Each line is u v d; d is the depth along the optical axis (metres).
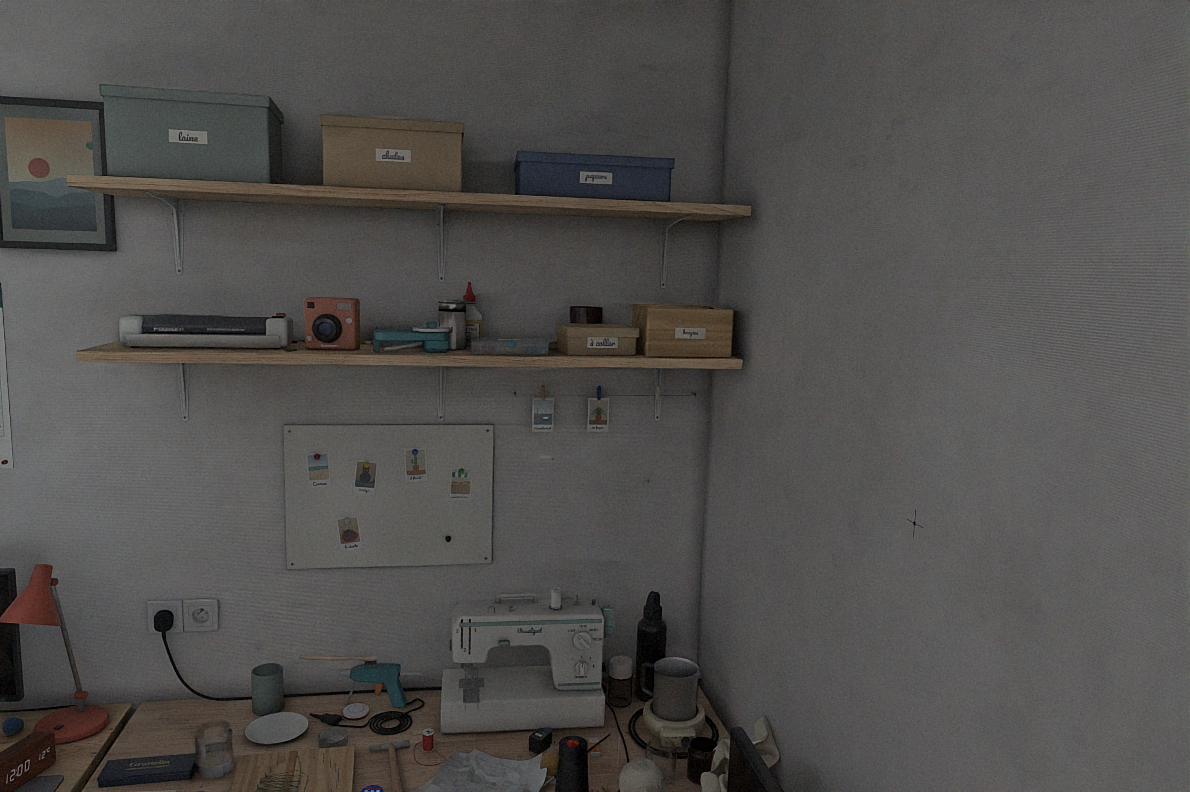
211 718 2.022
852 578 1.469
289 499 2.081
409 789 1.775
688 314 1.934
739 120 2.034
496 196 1.797
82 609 2.044
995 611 1.093
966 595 1.153
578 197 1.849
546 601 2.080
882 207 1.376
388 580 2.163
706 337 1.948
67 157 1.882
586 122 2.080
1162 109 0.844
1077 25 0.957
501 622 1.982
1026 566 1.036
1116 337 0.900
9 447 1.959
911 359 1.290
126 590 2.055
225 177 1.726
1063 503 0.975
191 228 1.961
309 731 1.980
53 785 1.744
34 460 1.976
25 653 2.036
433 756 1.896
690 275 2.183
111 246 1.919
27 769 1.751
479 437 2.140
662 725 1.976
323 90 1.966
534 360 1.862
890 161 1.352
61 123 1.870
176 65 1.905
